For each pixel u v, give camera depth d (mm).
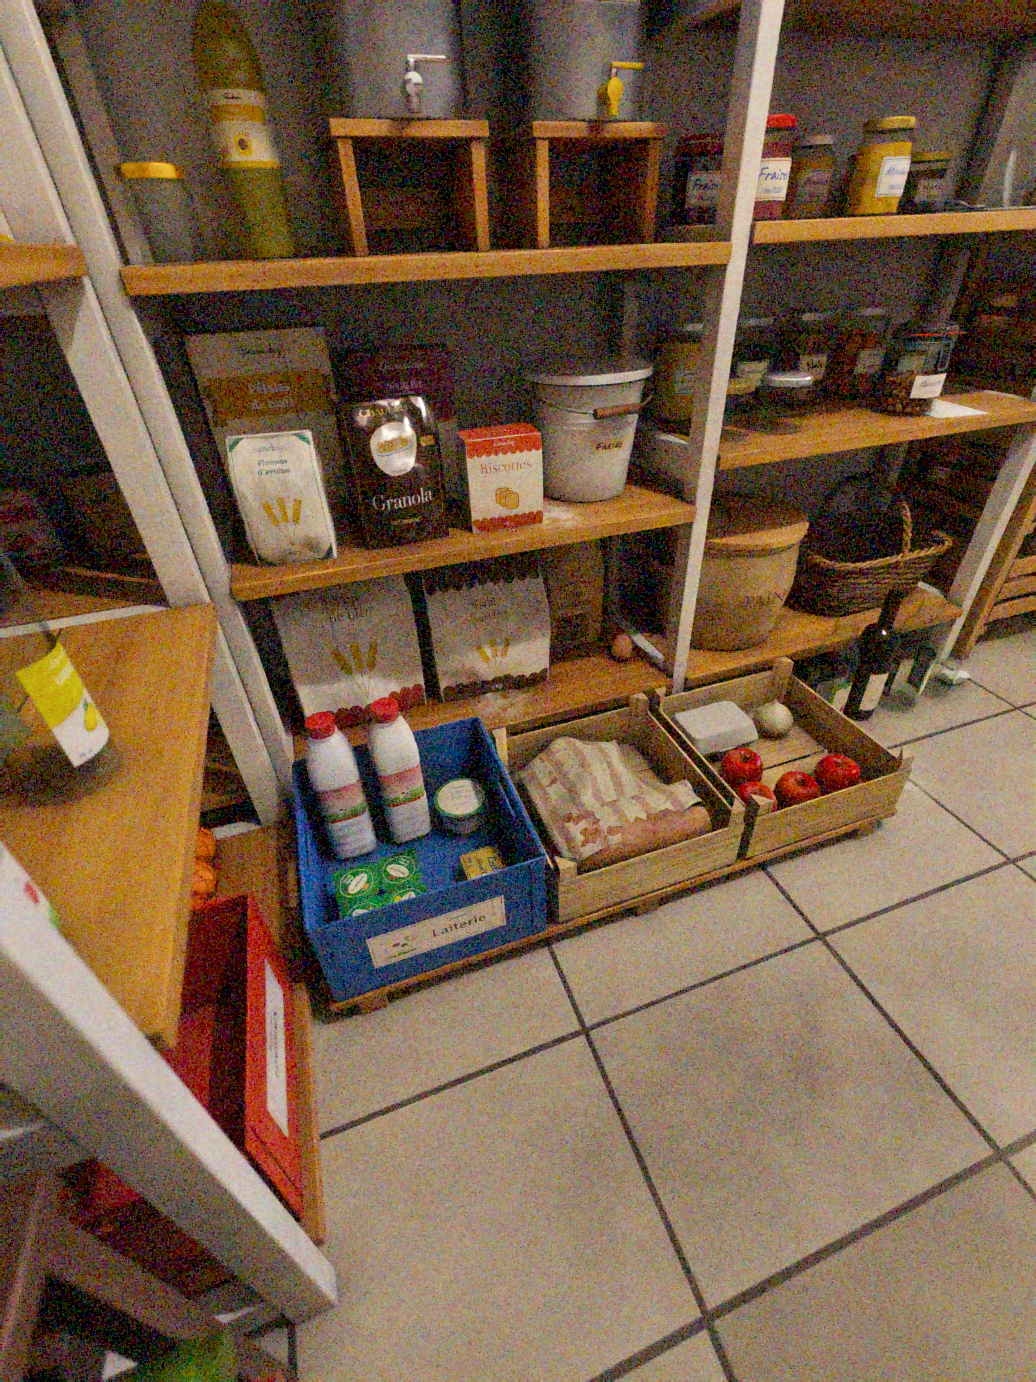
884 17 960
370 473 858
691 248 812
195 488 776
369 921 777
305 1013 791
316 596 1045
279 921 900
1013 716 1374
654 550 1493
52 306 610
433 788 1135
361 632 1075
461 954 885
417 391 988
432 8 724
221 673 875
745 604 1241
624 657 1296
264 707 974
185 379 956
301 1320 633
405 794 997
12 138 543
